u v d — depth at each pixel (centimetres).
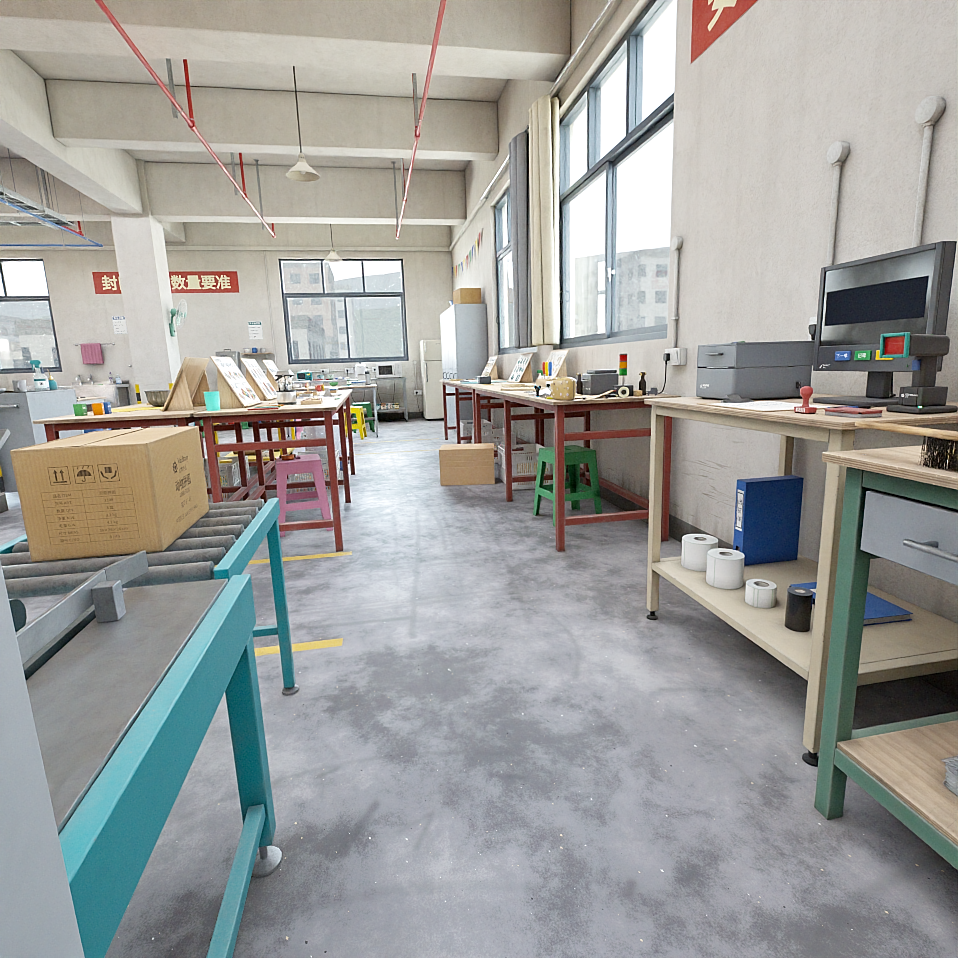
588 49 379.2
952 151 151.6
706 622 212.9
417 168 834.8
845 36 181.9
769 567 203.0
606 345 384.3
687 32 267.1
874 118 173.9
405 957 95.6
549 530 335.7
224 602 96.5
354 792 133.3
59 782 54.0
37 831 30.5
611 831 119.9
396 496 436.9
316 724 159.4
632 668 183.0
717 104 248.8
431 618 224.0
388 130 613.9
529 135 456.0
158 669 74.3
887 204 171.6
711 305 263.6
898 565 176.4
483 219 745.6
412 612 230.1
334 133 604.3
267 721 161.5
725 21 239.1
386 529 349.0
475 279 828.6
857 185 181.6
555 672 182.1
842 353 163.3
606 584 252.2
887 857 111.3
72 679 72.5
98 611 88.3
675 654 190.7
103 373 965.3
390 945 97.7
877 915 99.9
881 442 179.5
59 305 934.2
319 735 154.6
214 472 289.9
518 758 143.0
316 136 601.5
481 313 761.3
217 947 82.4
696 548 200.5
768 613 167.0
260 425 398.8
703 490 280.7
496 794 131.3
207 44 379.6
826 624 129.6
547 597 240.4
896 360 147.0
